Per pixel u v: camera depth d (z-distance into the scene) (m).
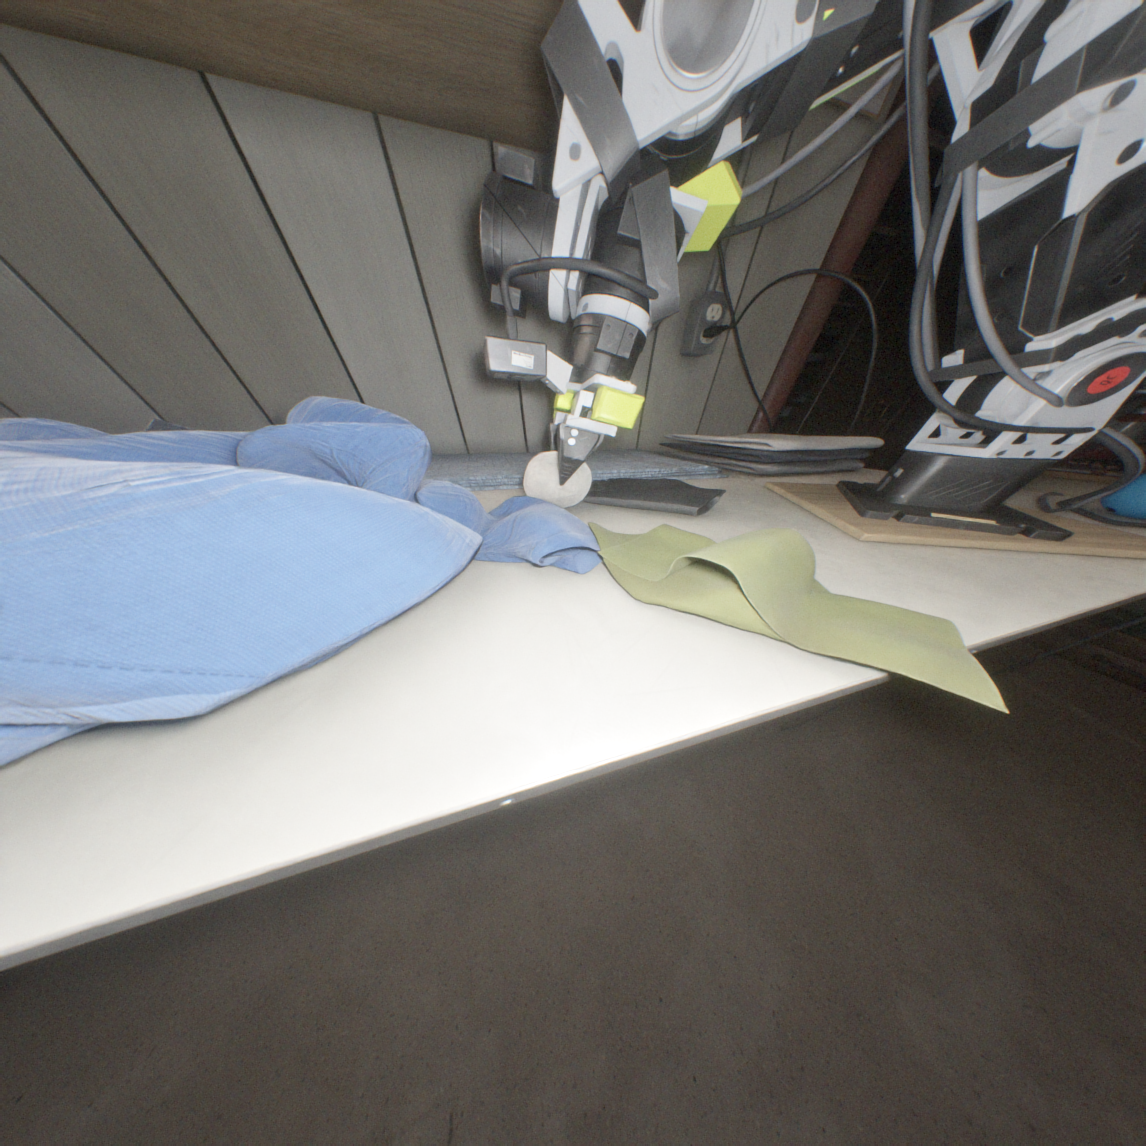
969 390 0.228
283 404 0.493
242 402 0.478
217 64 0.284
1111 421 0.209
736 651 0.123
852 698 0.599
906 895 0.527
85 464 0.076
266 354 0.446
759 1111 0.362
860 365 1.348
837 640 0.118
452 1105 0.364
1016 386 0.203
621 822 0.618
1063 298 0.166
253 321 0.419
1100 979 0.450
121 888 0.061
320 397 0.180
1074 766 0.725
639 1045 0.400
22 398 0.414
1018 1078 0.382
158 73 0.288
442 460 0.499
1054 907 0.515
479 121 0.337
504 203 0.155
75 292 0.364
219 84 0.299
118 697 0.065
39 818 0.071
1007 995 0.437
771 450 0.455
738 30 0.112
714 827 0.612
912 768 0.717
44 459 0.078
